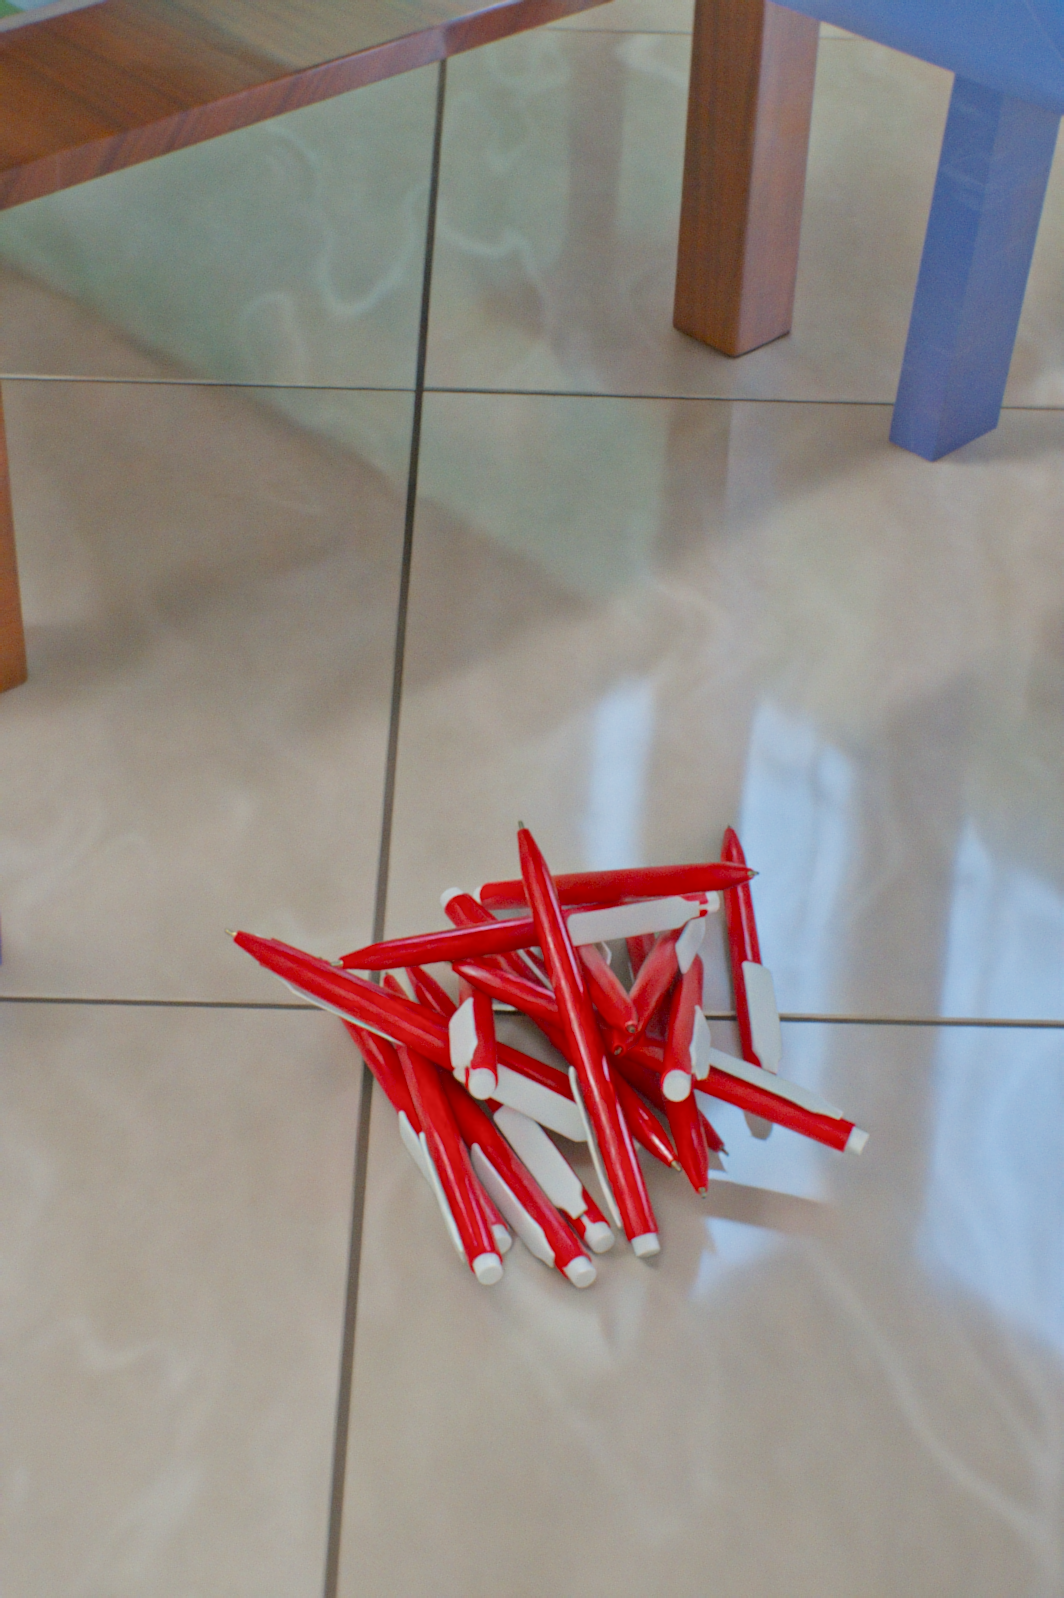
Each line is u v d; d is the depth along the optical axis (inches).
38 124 39.95
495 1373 31.65
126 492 46.19
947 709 42.06
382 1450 30.74
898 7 20.95
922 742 41.38
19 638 41.27
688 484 46.92
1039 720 41.91
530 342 50.63
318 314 51.23
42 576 44.15
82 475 46.57
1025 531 46.08
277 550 44.95
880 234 54.48
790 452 47.85
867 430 48.51
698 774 40.59
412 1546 29.75
